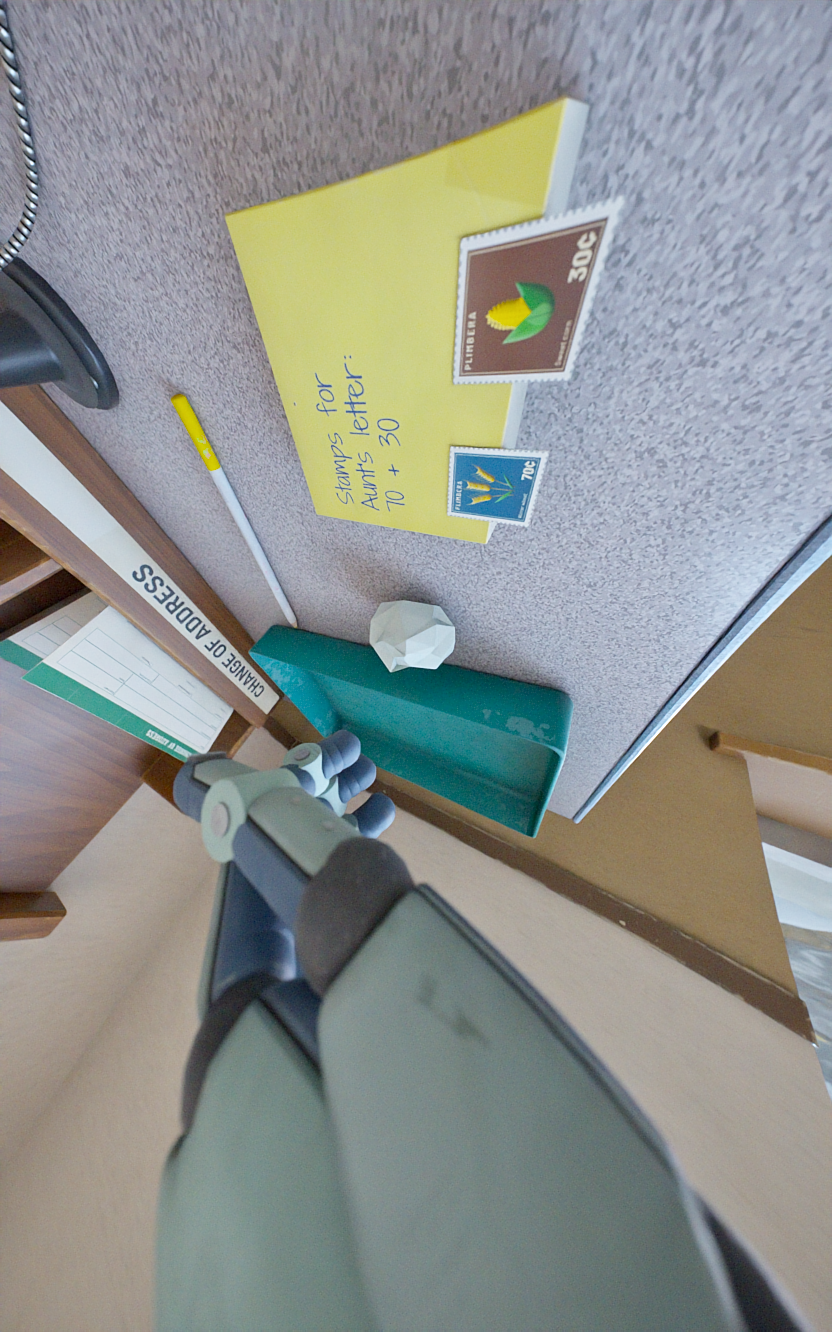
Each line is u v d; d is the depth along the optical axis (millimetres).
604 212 66
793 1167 336
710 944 416
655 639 156
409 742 447
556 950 439
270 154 101
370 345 100
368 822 109
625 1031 390
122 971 522
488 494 115
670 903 444
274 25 88
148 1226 401
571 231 69
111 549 286
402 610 195
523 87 77
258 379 153
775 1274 316
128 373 189
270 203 89
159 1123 440
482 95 79
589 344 96
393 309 91
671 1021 388
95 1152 444
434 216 76
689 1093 362
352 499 147
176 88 103
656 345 91
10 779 353
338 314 98
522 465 103
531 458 101
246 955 51
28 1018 435
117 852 472
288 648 321
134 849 491
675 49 69
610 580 145
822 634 630
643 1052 380
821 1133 343
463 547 168
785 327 82
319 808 59
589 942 437
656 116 73
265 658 364
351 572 228
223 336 146
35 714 357
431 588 202
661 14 68
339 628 299
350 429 122
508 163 68
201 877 611
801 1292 312
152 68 103
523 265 75
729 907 432
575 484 123
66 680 274
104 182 128
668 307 86
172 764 466
